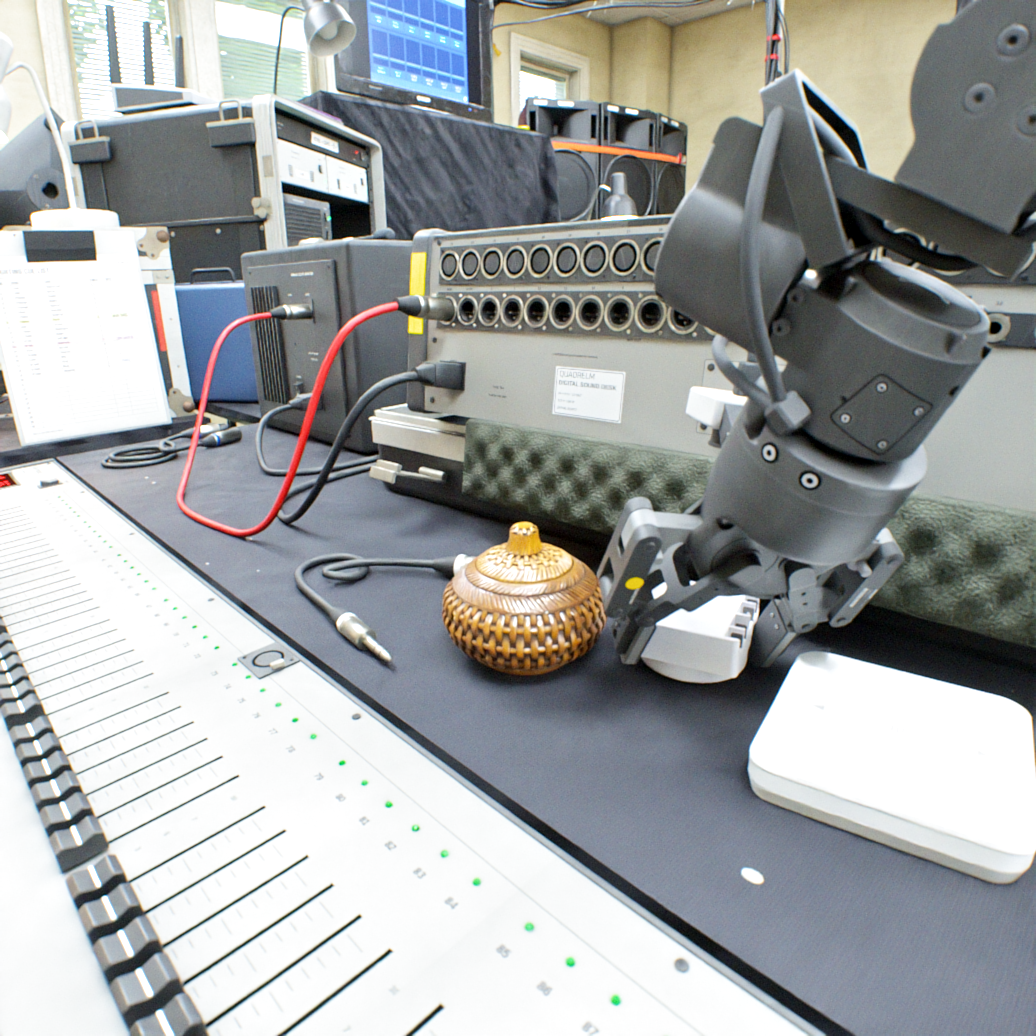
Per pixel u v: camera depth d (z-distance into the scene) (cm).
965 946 21.4
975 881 23.9
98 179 133.1
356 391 84.8
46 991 20.5
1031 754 27.5
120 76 130.3
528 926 22.7
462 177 228.4
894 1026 19.1
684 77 448.6
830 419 23.5
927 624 39.5
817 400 23.6
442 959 21.8
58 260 98.9
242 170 126.4
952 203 18.6
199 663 39.6
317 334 87.6
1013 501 32.9
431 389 60.3
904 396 21.8
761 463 25.5
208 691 36.9
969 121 17.7
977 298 32.7
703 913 23.3
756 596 32.6
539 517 58.6
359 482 76.5
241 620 44.6
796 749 28.5
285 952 22.1
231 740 32.8
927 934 22.0
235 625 44.0
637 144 363.4
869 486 23.7
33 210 152.1
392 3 207.8
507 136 237.8
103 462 85.5
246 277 99.5
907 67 355.3
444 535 59.9
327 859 25.8
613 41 448.2
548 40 411.3
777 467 24.9
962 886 23.7
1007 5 16.4
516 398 53.9
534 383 52.4
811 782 26.7
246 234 130.5
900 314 20.8
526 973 21.2
